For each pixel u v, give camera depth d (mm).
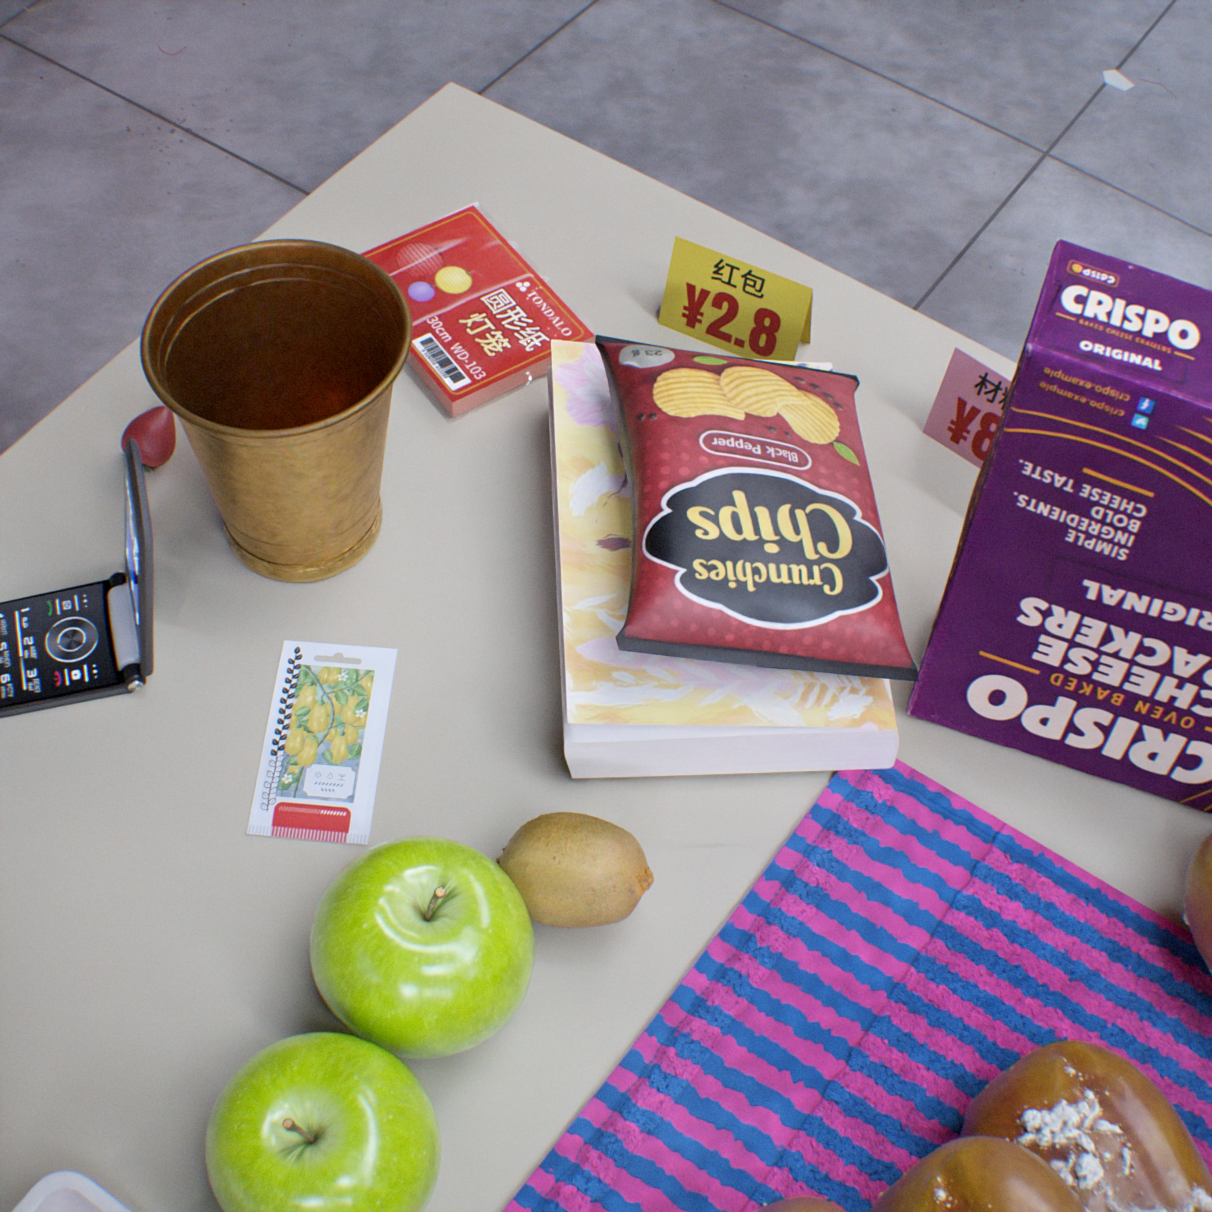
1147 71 2236
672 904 687
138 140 2072
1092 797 722
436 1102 636
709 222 914
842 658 688
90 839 692
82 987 655
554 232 905
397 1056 619
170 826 698
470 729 731
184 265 1948
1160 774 707
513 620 763
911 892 690
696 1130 630
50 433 815
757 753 707
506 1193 616
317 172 2045
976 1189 546
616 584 724
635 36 2220
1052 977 669
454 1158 623
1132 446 585
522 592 772
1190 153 2140
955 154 2110
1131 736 696
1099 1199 570
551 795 714
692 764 711
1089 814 717
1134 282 600
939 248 2010
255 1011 653
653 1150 625
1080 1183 572
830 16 2265
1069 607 653
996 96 2183
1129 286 599
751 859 700
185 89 2131
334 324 747
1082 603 649
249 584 769
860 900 687
